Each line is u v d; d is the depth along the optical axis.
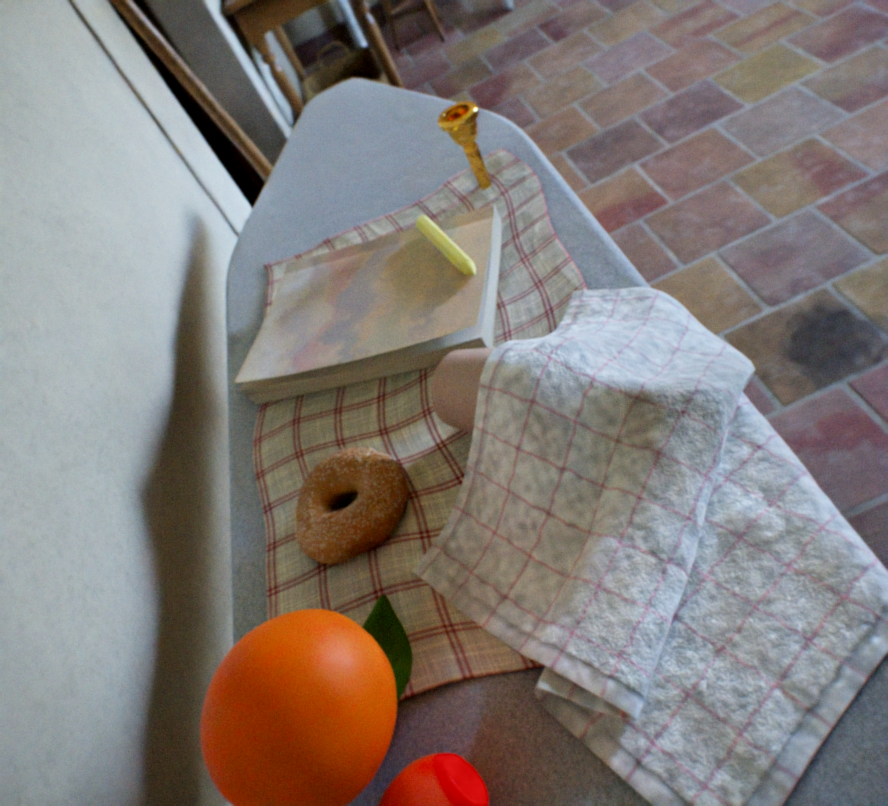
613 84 2.563
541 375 0.437
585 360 0.450
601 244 0.617
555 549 0.434
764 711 0.345
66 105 0.832
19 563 0.453
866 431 1.374
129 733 0.476
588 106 2.527
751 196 1.918
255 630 0.367
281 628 0.357
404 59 3.435
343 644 0.353
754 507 0.410
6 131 0.679
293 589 0.498
